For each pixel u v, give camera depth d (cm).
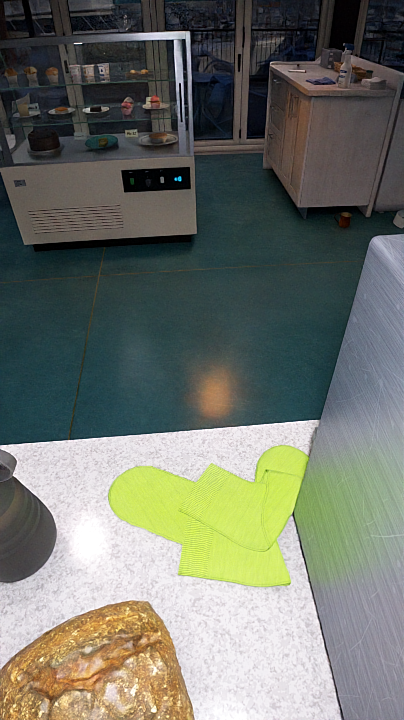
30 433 171.9
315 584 40.5
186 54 213.3
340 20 372.1
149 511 51.6
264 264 270.4
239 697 37.9
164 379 194.5
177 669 35.9
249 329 221.1
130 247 289.4
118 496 53.3
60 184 252.9
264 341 213.8
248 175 393.6
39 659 34.0
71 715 30.2
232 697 37.9
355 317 27.0
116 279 258.9
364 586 28.3
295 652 40.6
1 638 41.5
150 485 54.4
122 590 45.1
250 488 53.6
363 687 29.2
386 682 25.3
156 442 59.8
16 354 208.3
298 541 49.0
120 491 53.8
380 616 25.9
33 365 202.3
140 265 271.0
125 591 45.0
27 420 177.0
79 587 45.3
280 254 280.0
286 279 257.0
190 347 210.9
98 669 33.3
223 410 180.4
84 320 228.4
